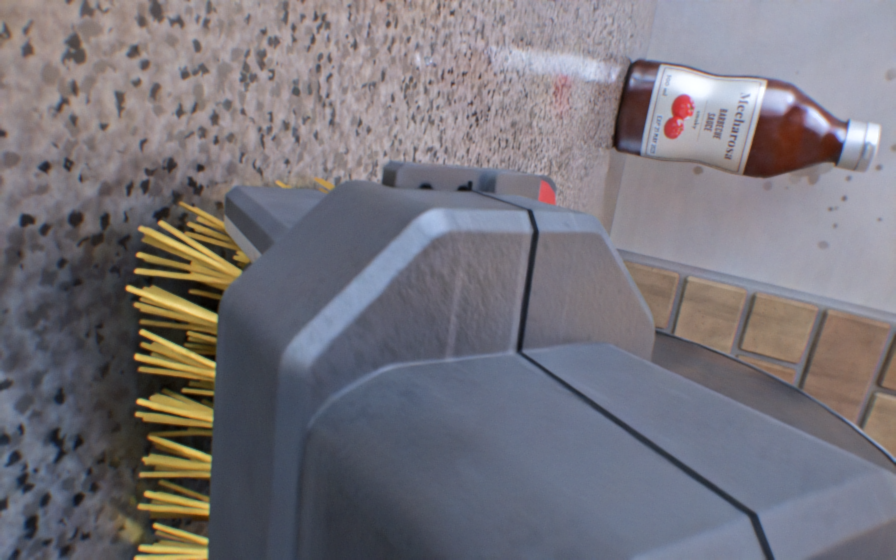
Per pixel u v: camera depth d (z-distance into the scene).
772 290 0.710
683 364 0.626
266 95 0.164
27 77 0.108
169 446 0.153
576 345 0.091
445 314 0.078
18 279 0.115
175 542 0.162
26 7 0.105
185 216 0.149
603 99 0.544
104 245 0.131
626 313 0.095
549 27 0.363
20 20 0.105
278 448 0.073
